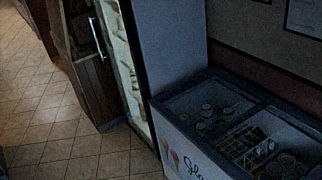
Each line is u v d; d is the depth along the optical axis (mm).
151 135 2287
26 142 3061
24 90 3946
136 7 1673
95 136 2984
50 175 2640
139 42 1816
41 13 4115
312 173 1303
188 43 2025
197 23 1988
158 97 1931
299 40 1501
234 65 2048
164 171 2360
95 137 2972
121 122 3103
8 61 4787
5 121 3423
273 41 1652
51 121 3296
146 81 1985
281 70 1688
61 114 3378
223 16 1920
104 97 2823
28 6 3982
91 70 2609
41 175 2655
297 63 1577
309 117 1584
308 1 1356
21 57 4844
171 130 1783
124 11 1643
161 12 1784
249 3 1679
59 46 2561
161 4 1758
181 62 2071
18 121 3386
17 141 3095
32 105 3618
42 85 3988
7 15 6934
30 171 2715
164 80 2059
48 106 3550
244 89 1897
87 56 2479
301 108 1693
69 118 3294
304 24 1427
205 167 1582
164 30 1859
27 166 2773
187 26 1950
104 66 2665
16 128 3286
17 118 3437
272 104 1720
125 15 1658
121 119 3083
